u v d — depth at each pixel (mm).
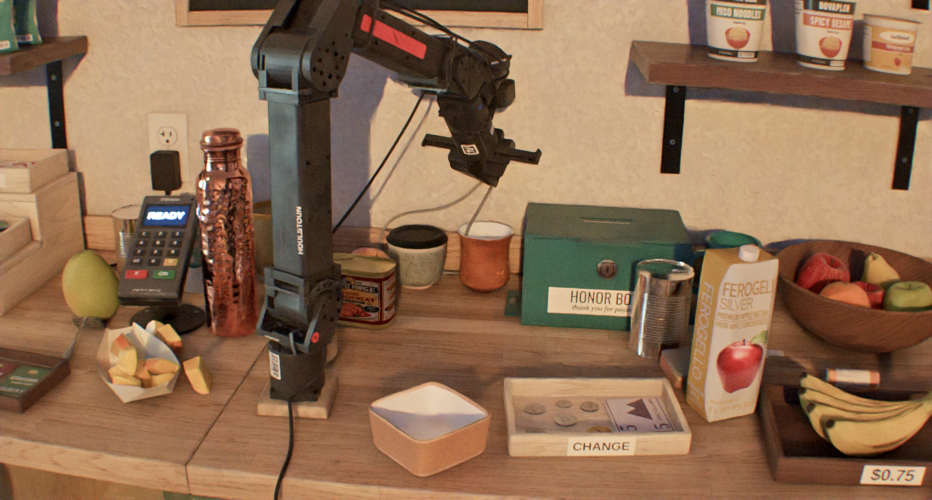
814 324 1122
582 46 1308
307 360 977
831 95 1051
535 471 895
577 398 1029
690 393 1008
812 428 956
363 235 1423
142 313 1226
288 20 940
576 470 897
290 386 982
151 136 1419
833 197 1340
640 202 1378
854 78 1044
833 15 1069
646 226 1236
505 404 995
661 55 1128
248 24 1323
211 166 1104
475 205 1407
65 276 1155
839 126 1302
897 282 1193
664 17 1280
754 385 978
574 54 1313
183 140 1415
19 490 1191
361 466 898
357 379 1076
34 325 1183
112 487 1491
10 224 1295
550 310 1223
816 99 1293
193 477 886
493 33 1315
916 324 1050
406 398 956
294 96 885
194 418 972
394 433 885
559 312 1222
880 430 877
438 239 1321
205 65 1375
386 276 1192
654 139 1343
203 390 1026
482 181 1298
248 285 1161
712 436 957
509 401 980
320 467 893
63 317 1213
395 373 1094
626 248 1183
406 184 1407
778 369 1110
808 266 1213
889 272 1191
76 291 1153
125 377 972
